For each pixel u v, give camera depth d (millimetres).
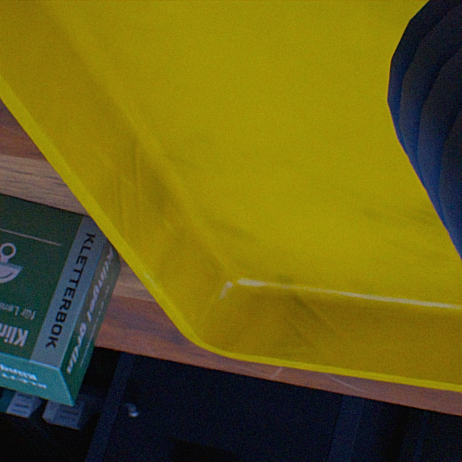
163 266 461
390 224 433
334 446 2055
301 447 2068
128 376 2204
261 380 2146
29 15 355
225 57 367
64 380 489
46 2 359
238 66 369
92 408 2327
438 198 66
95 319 519
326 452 2055
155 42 370
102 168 408
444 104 65
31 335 482
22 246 499
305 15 337
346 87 363
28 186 498
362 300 492
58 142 382
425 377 472
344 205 430
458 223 60
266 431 2096
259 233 470
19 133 457
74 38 375
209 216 469
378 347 484
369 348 485
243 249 488
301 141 399
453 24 70
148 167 435
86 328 506
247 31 352
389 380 482
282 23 343
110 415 2170
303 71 362
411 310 484
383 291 486
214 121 403
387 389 593
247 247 485
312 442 2069
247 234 474
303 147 402
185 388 2168
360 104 369
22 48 355
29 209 508
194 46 366
